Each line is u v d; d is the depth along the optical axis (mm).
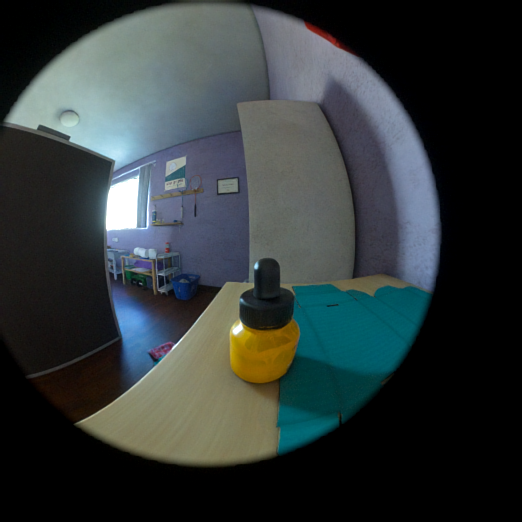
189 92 1123
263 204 414
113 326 770
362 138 168
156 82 889
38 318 253
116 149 2099
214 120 1676
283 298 68
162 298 1729
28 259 286
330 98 214
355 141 207
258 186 420
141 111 1325
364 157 193
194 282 1834
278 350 53
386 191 136
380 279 134
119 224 2975
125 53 346
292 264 379
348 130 218
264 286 72
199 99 1253
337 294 154
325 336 80
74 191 575
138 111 1310
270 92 974
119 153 2262
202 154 2112
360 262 269
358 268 277
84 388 196
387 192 133
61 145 406
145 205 2347
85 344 495
